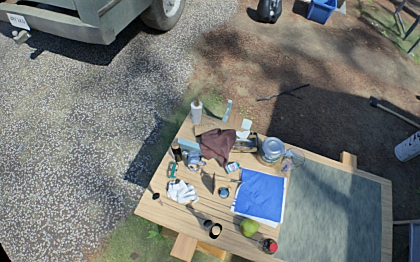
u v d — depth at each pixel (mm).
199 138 1166
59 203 1484
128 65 2289
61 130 1795
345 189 1106
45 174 1577
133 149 1793
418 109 2501
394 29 3540
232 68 2449
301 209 1026
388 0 4260
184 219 943
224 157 1041
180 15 2739
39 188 1514
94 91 2057
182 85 2227
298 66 2606
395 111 2420
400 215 1744
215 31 2779
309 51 2797
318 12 3075
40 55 2233
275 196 1042
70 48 2336
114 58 2322
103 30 1577
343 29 3233
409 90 2673
